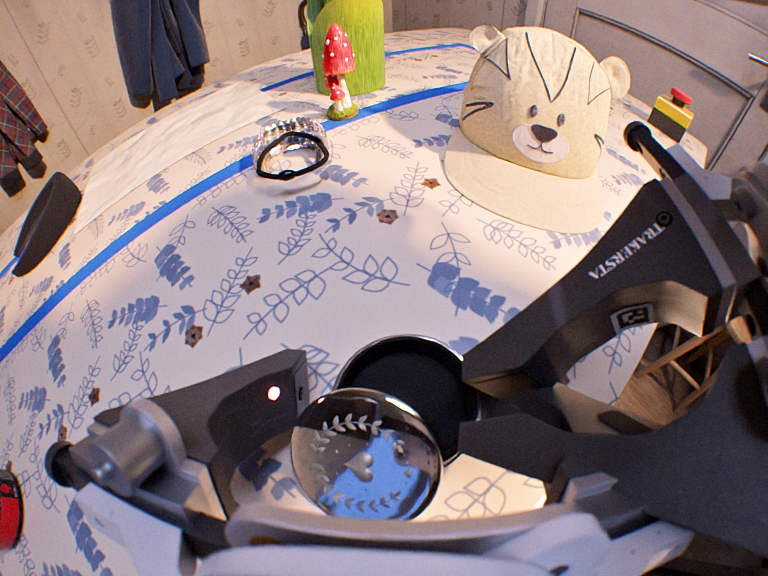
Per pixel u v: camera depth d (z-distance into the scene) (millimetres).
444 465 101
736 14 205
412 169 222
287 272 173
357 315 157
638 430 54
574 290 73
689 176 55
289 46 971
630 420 60
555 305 76
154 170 258
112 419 53
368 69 288
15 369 130
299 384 114
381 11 237
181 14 528
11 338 146
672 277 51
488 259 173
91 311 162
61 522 77
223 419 76
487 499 105
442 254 176
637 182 225
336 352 146
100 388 130
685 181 56
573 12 569
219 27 729
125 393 130
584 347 80
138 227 208
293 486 111
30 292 177
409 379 131
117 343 148
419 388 129
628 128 83
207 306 162
